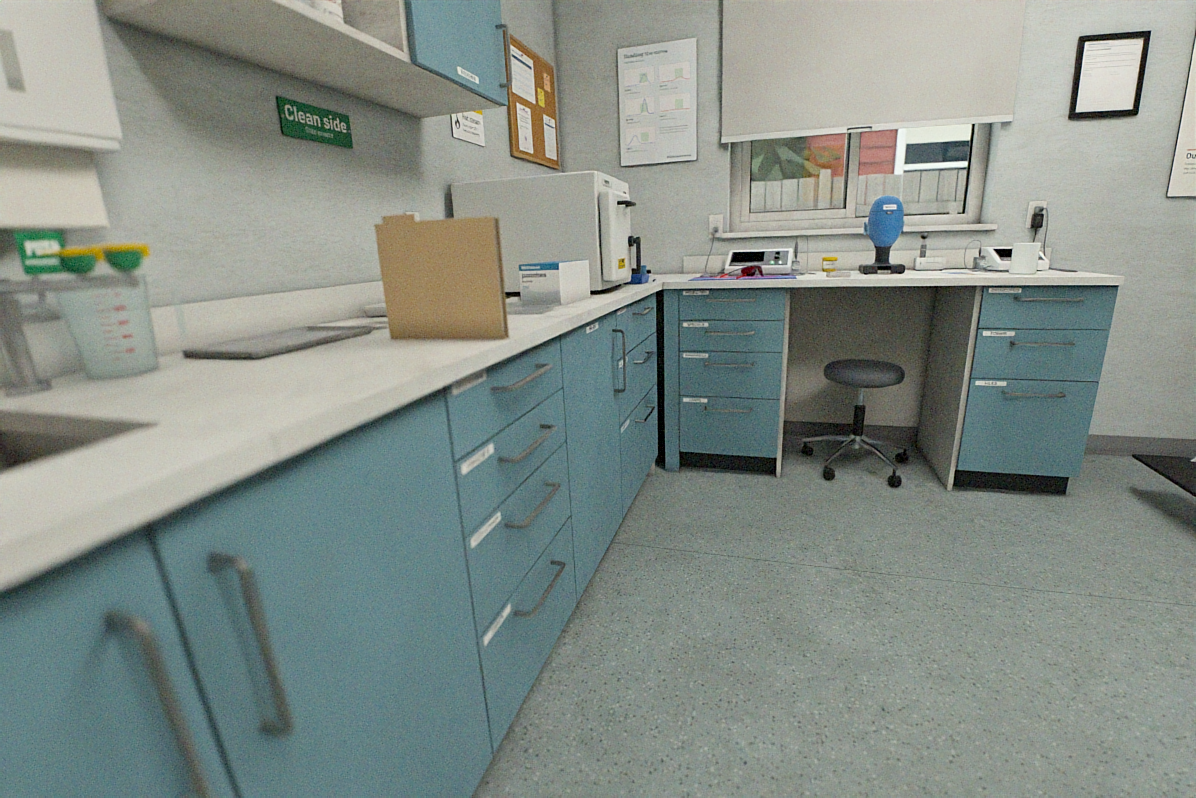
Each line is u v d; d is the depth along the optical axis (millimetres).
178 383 770
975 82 2310
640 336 2115
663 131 2759
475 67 1493
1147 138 2205
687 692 1326
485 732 1024
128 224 969
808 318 2804
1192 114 2127
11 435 681
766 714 1250
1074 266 2414
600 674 1395
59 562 378
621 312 1830
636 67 2710
